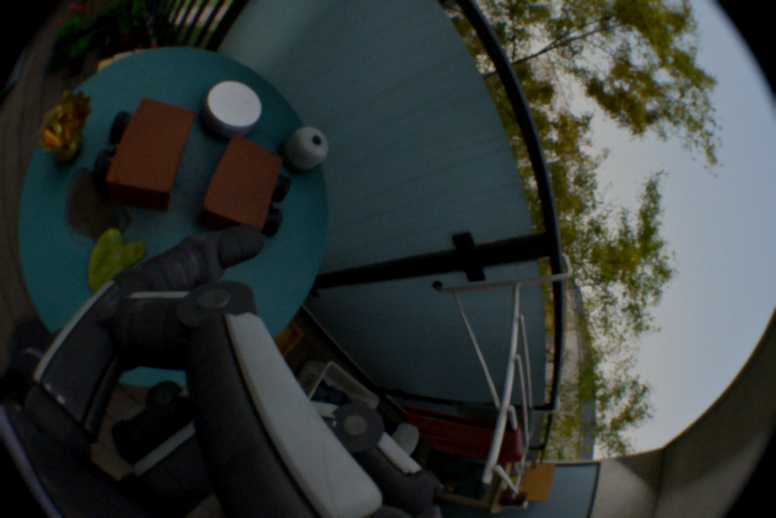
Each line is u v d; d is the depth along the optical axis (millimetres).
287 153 364
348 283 771
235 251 82
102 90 97
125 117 127
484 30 226
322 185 453
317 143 365
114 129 120
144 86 161
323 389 1080
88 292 124
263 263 335
